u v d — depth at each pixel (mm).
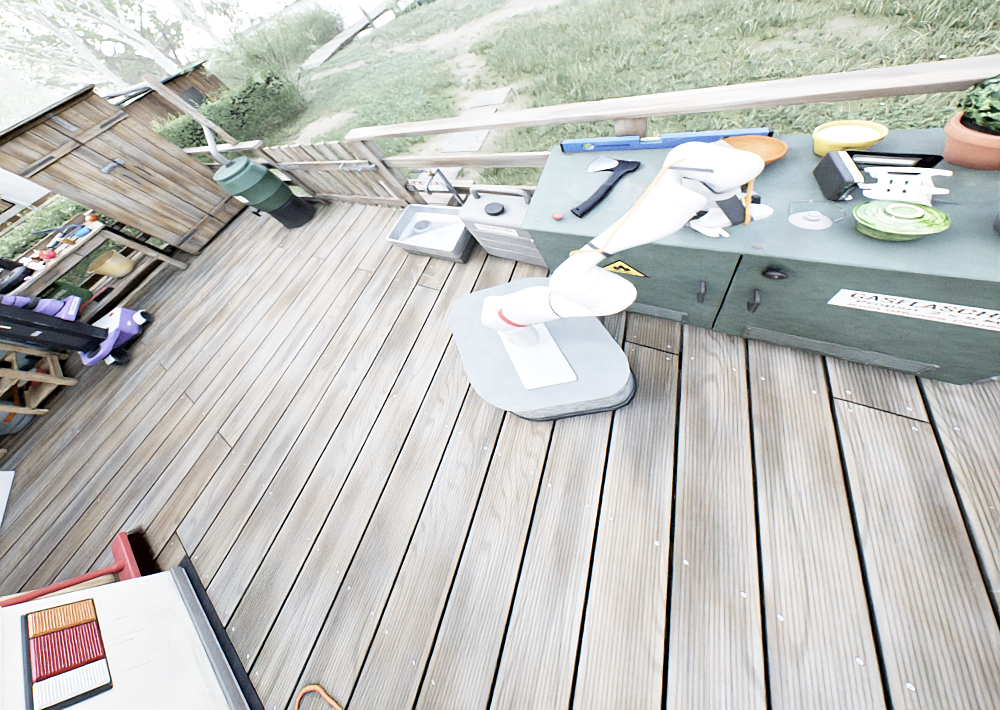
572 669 768
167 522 1418
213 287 2636
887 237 572
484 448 1140
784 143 755
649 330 1189
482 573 935
